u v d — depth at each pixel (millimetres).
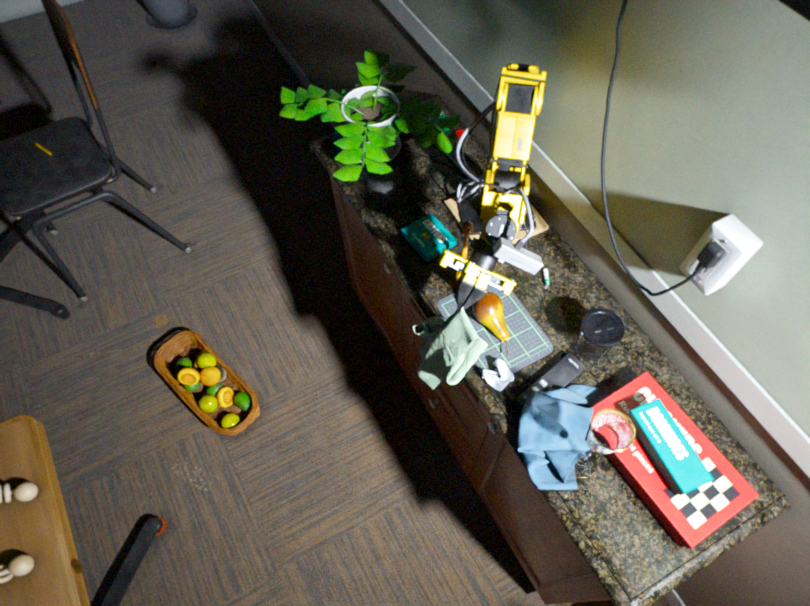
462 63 1280
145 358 2002
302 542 1703
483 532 1715
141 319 2079
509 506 1403
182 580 1653
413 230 1215
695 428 981
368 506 1754
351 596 1632
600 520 949
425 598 1628
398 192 1300
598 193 1053
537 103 885
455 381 1093
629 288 1102
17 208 1731
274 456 1831
